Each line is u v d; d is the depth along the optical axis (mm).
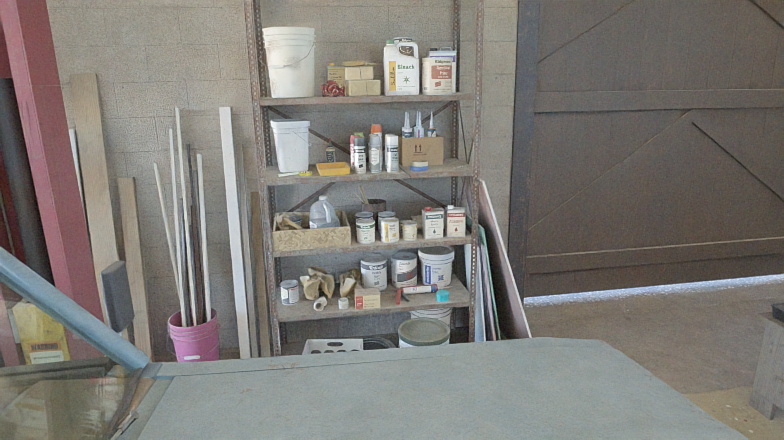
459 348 1387
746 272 4235
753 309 3729
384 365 1285
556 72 3524
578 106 3574
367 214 3015
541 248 3869
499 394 1130
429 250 3242
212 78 2902
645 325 3533
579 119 3641
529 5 3056
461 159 3260
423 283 3262
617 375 1225
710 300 3901
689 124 3788
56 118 1768
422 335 2748
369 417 1046
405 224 2860
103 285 1329
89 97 2796
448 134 3204
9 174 1733
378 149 2736
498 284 3162
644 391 1153
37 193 1708
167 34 2805
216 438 977
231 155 2981
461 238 2907
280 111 3009
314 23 2909
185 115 2934
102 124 2843
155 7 2761
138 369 1230
